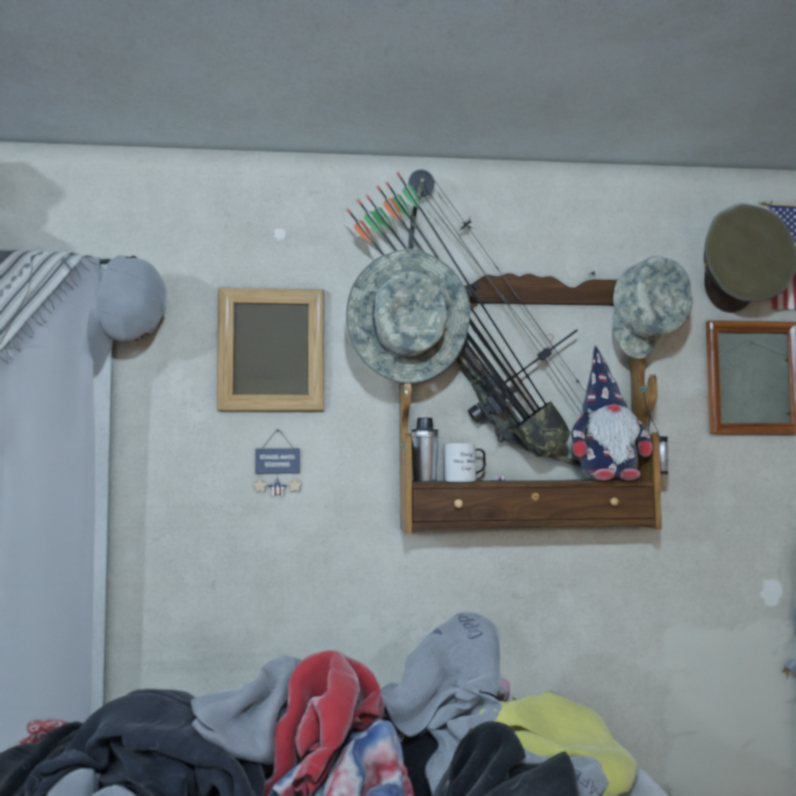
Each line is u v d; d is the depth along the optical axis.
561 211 2.050
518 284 2.002
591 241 2.052
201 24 1.393
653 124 1.828
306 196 1.980
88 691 1.735
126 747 1.335
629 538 2.000
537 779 1.183
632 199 2.074
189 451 1.898
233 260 1.947
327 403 1.944
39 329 1.762
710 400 2.037
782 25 1.408
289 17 1.373
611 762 1.392
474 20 1.385
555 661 1.954
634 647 1.978
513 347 2.007
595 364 1.935
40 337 1.759
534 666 1.947
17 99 1.682
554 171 2.057
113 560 1.859
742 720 1.993
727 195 2.104
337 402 1.947
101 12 1.354
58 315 1.772
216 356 1.923
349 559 1.919
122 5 1.333
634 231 2.068
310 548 1.911
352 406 1.950
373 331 1.814
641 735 1.962
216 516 1.893
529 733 1.414
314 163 1.989
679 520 2.018
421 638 1.923
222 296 1.914
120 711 1.388
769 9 1.357
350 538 1.923
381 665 1.907
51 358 1.759
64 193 1.915
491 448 1.979
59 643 1.733
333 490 1.928
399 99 1.692
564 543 1.980
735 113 1.771
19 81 1.601
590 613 1.973
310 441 1.932
